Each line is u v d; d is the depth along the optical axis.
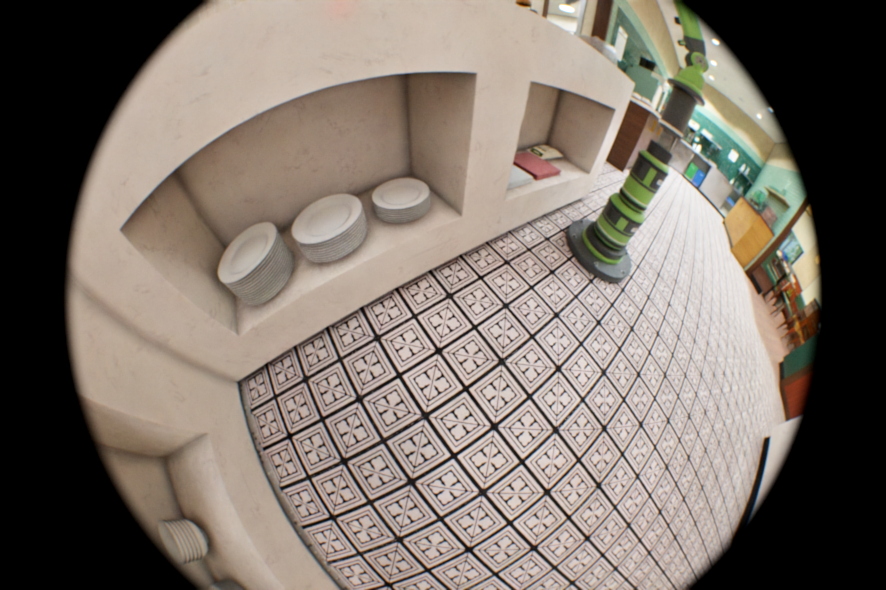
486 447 0.569
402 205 0.633
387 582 0.294
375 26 0.169
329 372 0.669
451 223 0.708
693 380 0.615
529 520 0.429
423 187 0.688
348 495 0.464
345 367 0.682
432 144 0.623
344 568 0.305
